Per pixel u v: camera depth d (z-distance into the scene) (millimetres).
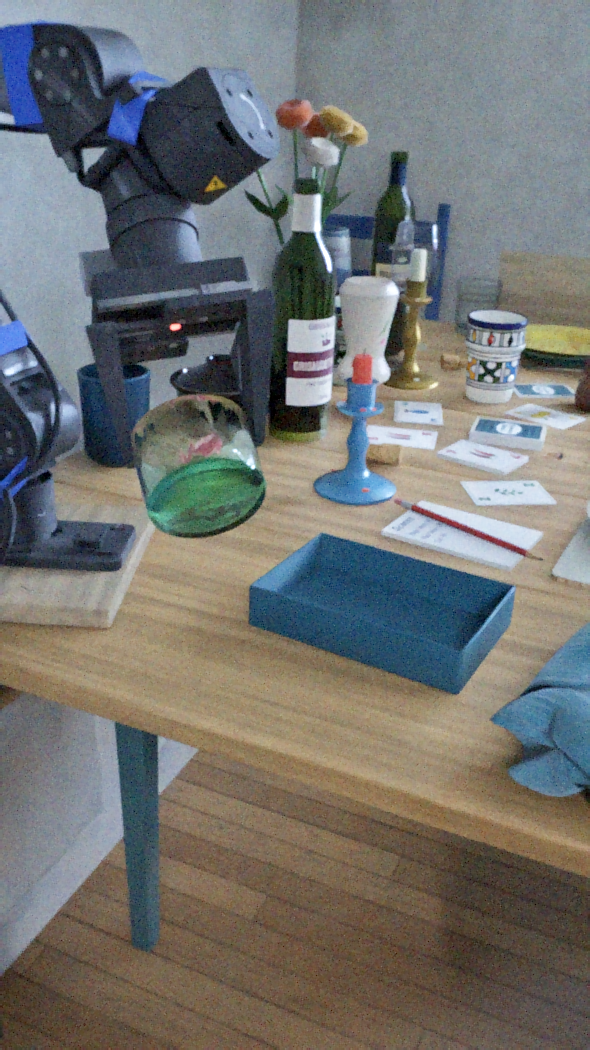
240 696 660
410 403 1291
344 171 2431
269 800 1656
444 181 2337
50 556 783
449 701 663
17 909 1305
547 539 912
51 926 1393
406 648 677
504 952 1379
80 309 1774
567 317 2094
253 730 626
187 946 1369
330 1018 1271
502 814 561
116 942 1371
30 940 1364
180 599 782
